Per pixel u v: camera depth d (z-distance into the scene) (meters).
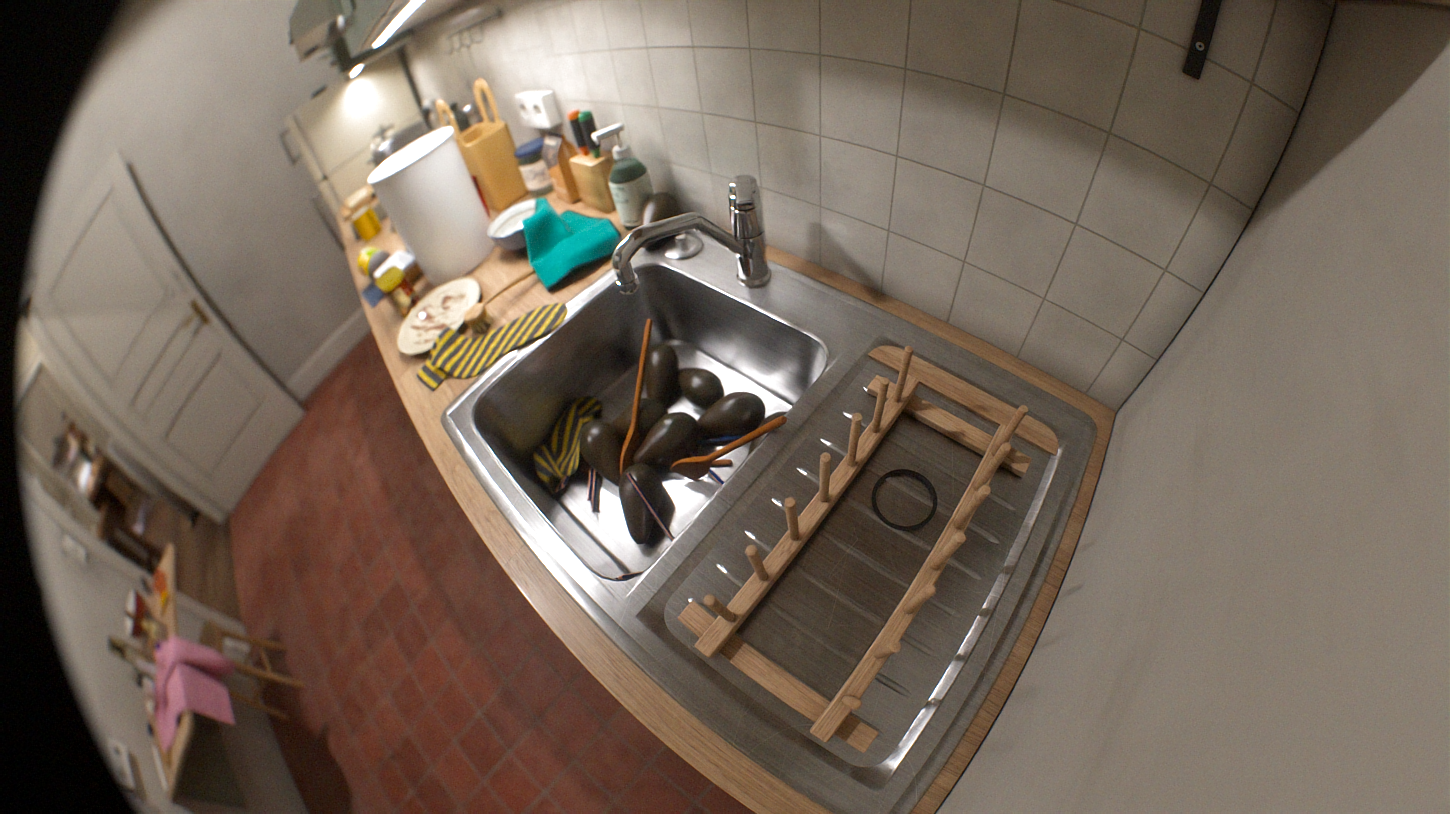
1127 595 0.252
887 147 0.473
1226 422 0.224
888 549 0.431
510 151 0.818
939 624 0.383
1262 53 0.159
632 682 0.347
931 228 0.518
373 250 0.728
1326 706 0.052
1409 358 0.065
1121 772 0.134
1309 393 0.138
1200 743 0.101
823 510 0.424
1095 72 0.278
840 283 0.661
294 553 1.145
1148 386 0.430
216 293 0.947
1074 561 0.399
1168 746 0.118
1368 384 0.091
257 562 1.062
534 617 1.158
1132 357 0.449
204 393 0.931
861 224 0.580
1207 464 0.230
